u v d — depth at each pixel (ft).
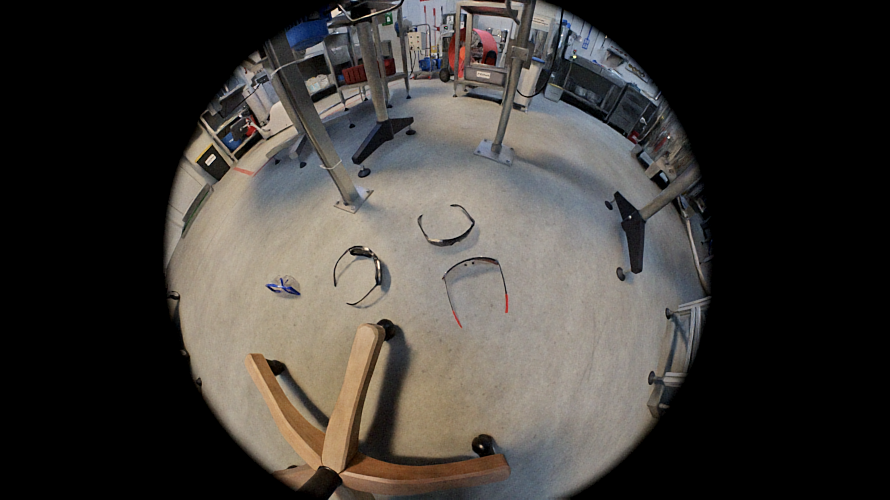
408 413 0.898
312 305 1.237
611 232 1.573
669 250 1.454
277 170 2.331
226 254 1.478
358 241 1.511
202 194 2.829
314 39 0.469
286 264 1.408
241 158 3.587
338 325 1.177
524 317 1.202
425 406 0.927
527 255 1.436
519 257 1.428
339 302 1.260
